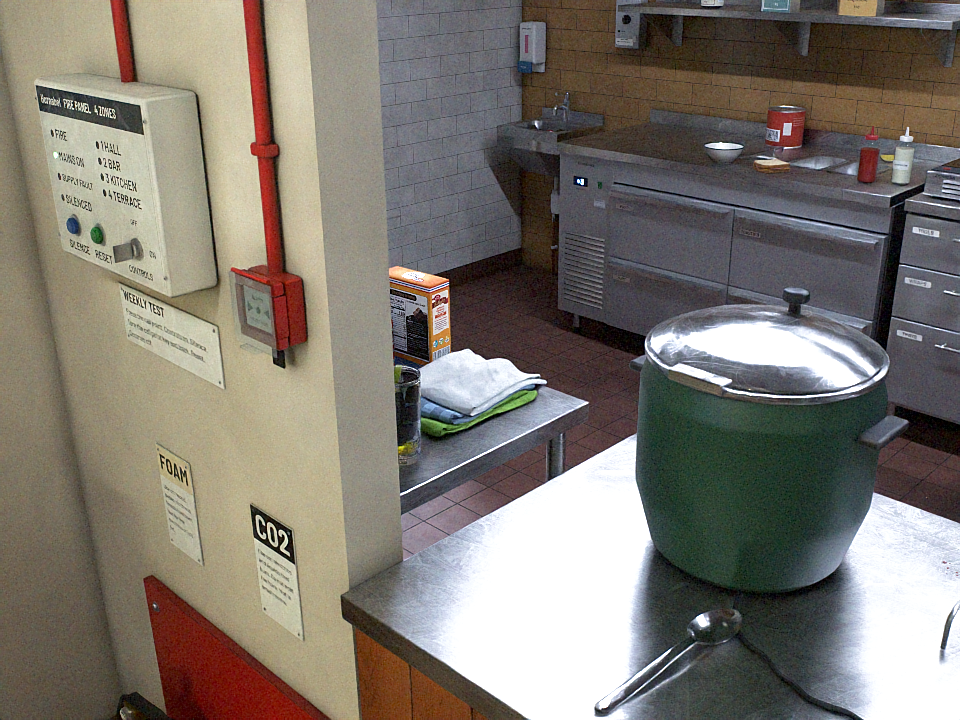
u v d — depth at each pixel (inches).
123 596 82.01
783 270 150.10
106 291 67.33
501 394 76.39
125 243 54.50
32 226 73.31
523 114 214.42
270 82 47.37
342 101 46.60
